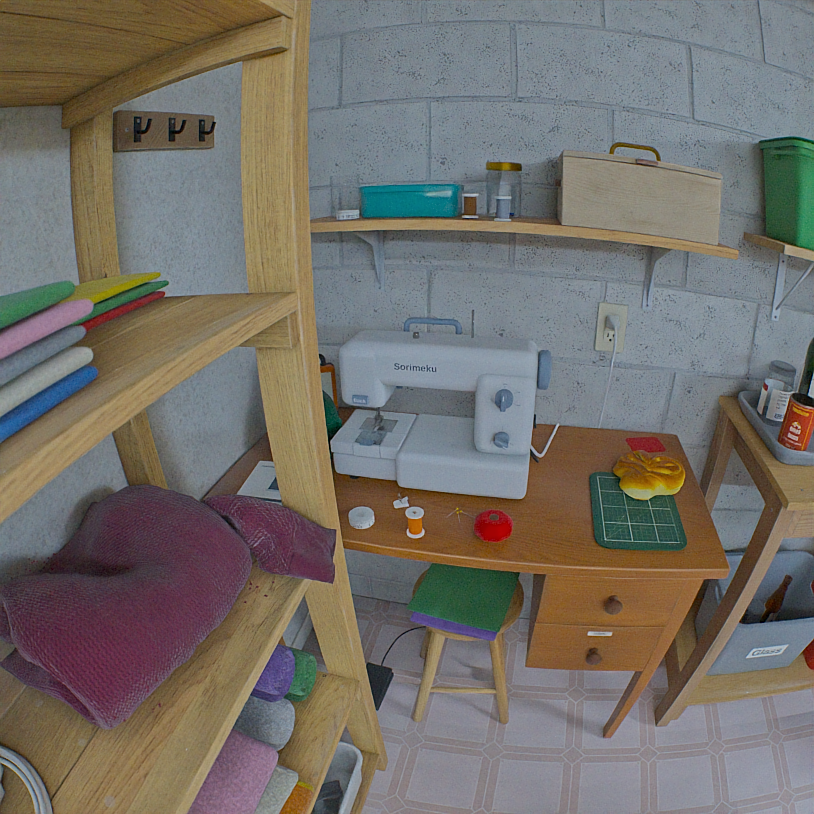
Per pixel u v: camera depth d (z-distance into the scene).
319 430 0.569
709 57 0.737
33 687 0.290
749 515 1.190
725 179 0.858
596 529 0.811
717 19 0.684
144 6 0.236
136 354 0.319
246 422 1.071
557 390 1.161
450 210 0.871
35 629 0.275
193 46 0.360
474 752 1.052
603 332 1.070
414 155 0.989
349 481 0.964
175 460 0.817
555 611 0.834
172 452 0.807
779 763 0.809
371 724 0.857
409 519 0.803
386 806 0.890
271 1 0.308
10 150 0.353
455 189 0.853
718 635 0.857
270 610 0.494
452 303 1.123
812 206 0.667
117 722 0.292
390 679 1.276
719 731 0.982
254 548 0.549
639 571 0.717
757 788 0.762
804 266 0.884
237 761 0.433
